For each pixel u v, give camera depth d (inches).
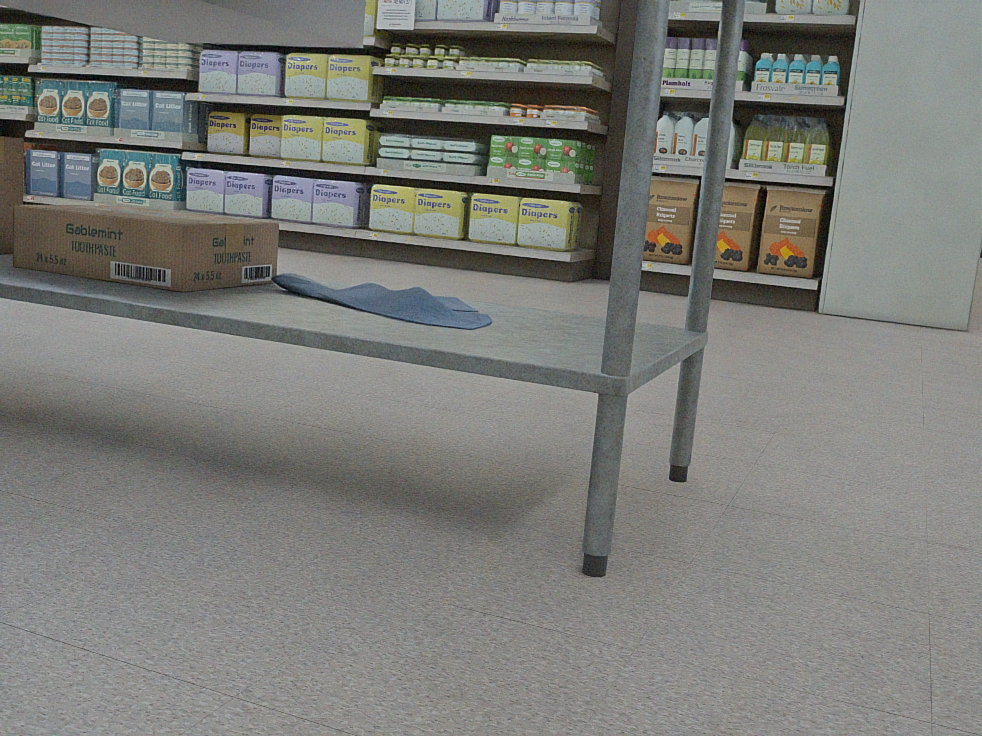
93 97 247.63
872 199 179.56
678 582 52.62
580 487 67.71
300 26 66.29
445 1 210.38
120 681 38.24
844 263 182.78
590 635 45.59
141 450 67.75
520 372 52.21
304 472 65.97
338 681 39.67
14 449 65.60
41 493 57.87
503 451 75.02
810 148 186.69
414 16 210.82
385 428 78.80
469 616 46.53
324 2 68.43
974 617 51.07
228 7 59.36
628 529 60.17
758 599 51.23
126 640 41.48
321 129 224.57
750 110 205.12
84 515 55.03
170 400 81.92
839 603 51.53
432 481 66.34
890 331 168.55
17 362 91.06
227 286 71.37
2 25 255.71
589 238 221.36
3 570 47.13
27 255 72.57
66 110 250.72
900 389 114.68
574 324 67.62
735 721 39.08
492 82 216.11
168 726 35.52
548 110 205.22
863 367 128.23
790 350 137.58
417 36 225.77
